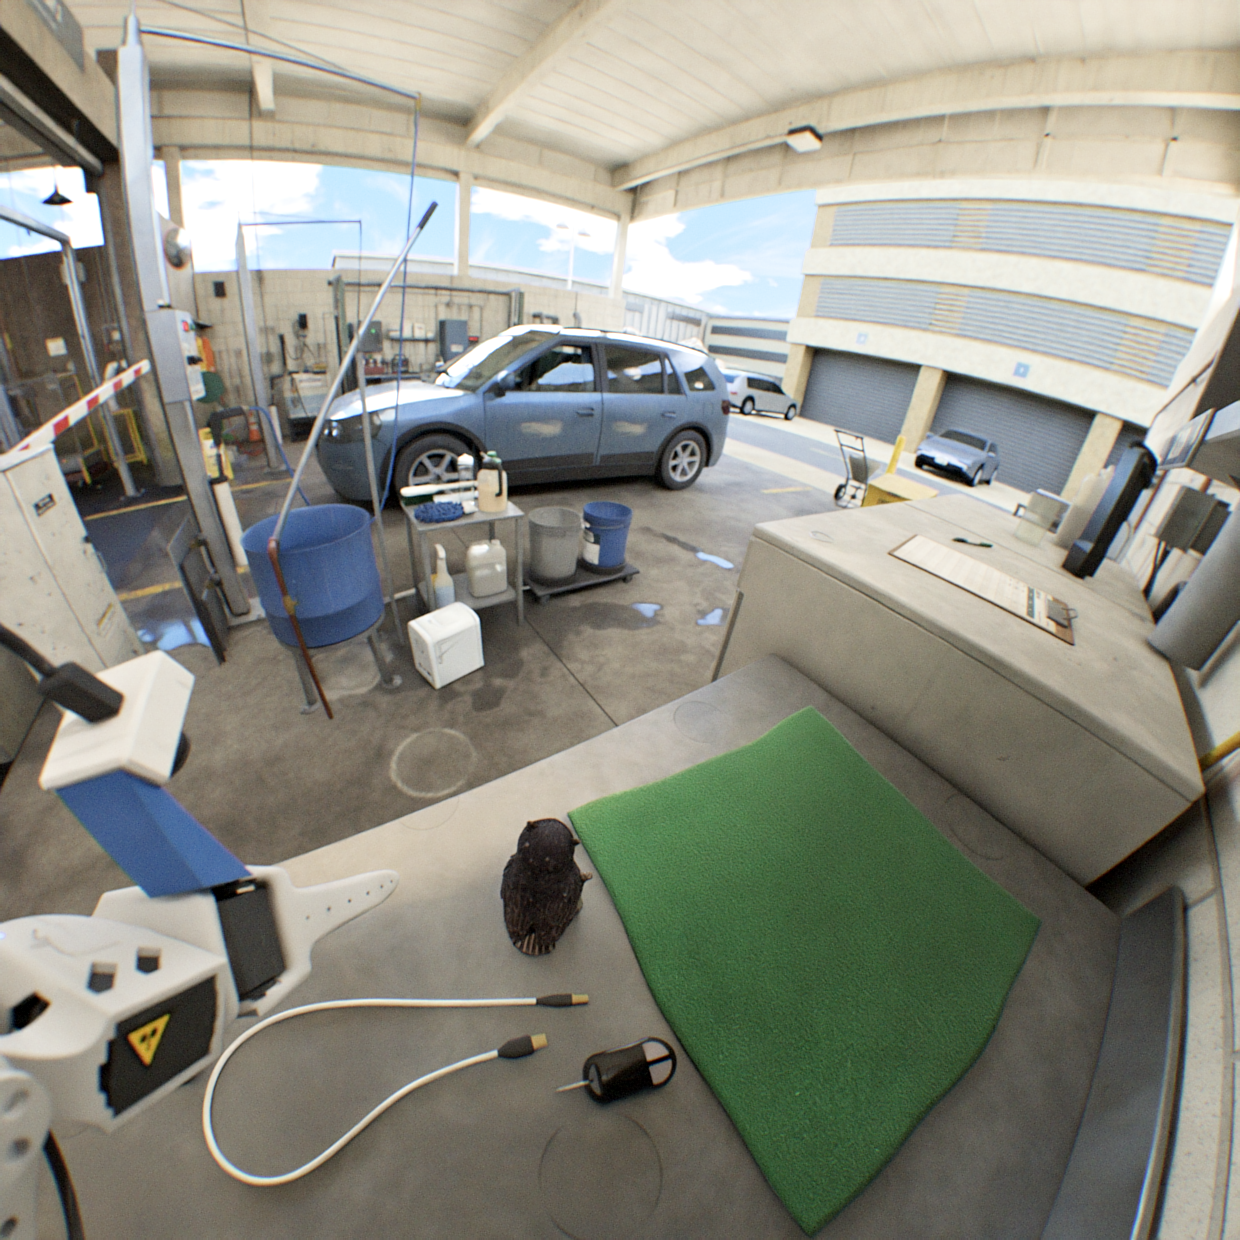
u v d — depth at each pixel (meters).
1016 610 0.531
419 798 1.319
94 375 2.667
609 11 2.304
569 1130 0.199
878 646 0.552
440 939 0.297
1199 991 0.169
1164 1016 0.171
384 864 0.341
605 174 6.523
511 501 3.832
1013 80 2.040
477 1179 0.167
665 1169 0.182
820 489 5.870
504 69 3.563
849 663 0.597
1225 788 0.280
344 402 2.968
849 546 0.656
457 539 3.033
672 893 0.351
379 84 1.255
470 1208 0.153
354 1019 0.234
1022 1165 0.153
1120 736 0.317
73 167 1.760
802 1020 0.261
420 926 0.303
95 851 0.880
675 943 0.313
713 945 0.313
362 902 0.144
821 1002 0.272
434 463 3.131
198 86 2.803
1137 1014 0.197
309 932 0.118
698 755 0.496
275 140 3.736
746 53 2.960
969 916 0.326
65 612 1.084
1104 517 0.691
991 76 2.152
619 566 2.594
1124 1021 0.204
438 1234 0.138
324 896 0.131
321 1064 0.204
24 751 1.044
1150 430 2.337
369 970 0.266
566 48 2.839
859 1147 0.183
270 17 2.126
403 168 4.876
